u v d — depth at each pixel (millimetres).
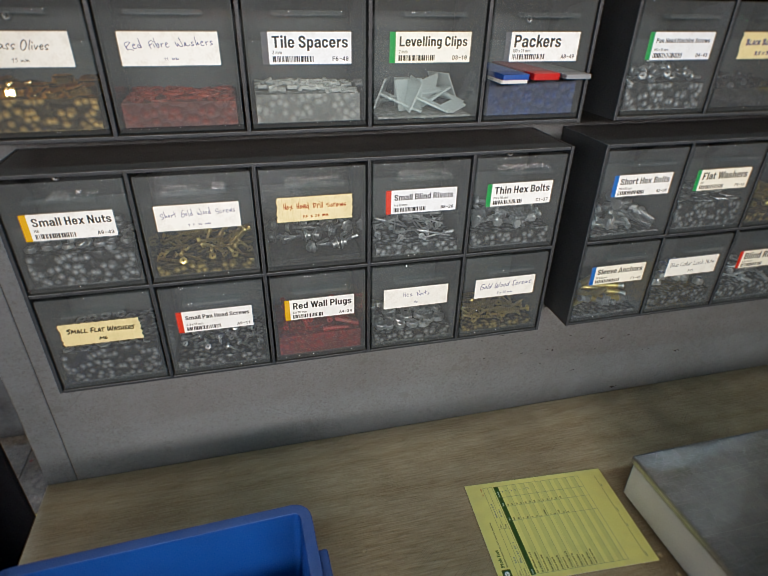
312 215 542
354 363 773
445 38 488
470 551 670
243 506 722
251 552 585
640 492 702
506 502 733
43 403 682
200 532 554
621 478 774
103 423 719
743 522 614
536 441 835
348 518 708
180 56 443
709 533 601
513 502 733
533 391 897
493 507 726
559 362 877
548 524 704
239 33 446
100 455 744
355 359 770
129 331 557
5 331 622
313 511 717
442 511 720
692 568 625
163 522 698
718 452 708
